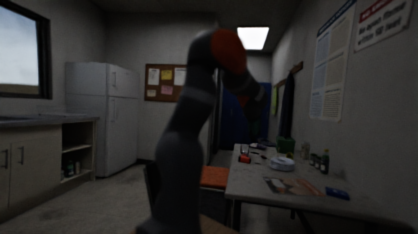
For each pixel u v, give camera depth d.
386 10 0.959
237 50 0.592
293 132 2.358
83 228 1.588
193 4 2.708
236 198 0.858
